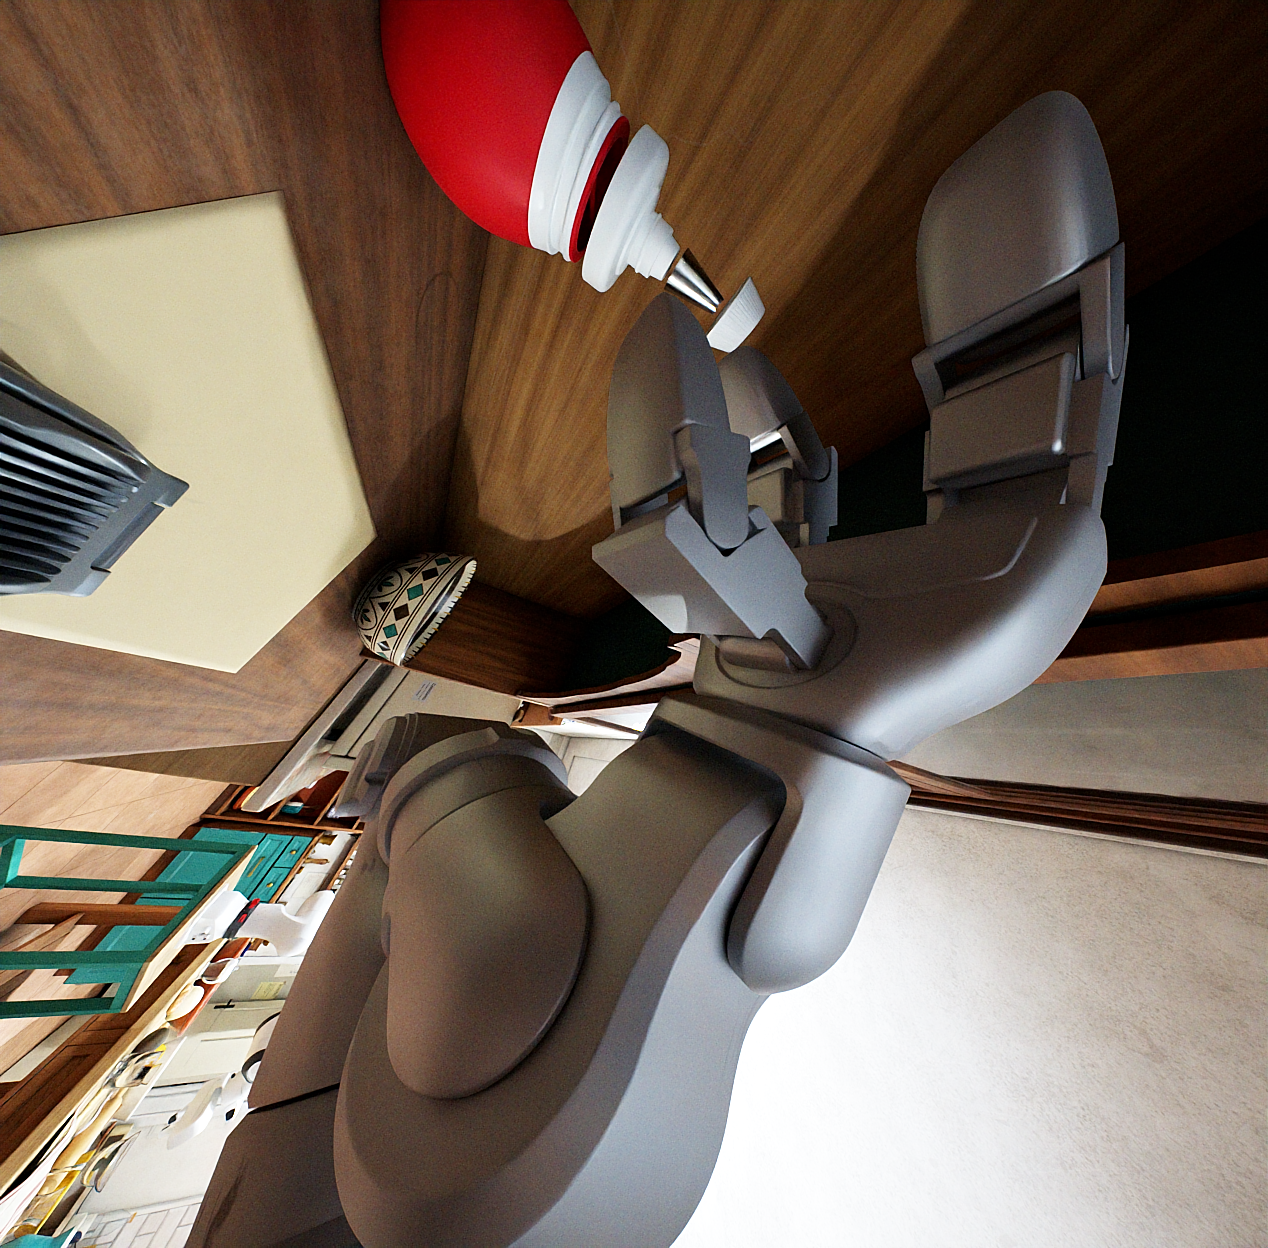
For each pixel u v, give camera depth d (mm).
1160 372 171
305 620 324
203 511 164
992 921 1089
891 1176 993
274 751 645
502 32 109
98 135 82
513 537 552
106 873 1942
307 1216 67
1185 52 141
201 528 168
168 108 88
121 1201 2089
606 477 402
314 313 155
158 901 2328
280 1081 83
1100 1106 821
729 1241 1172
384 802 115
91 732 182
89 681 164
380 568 420
